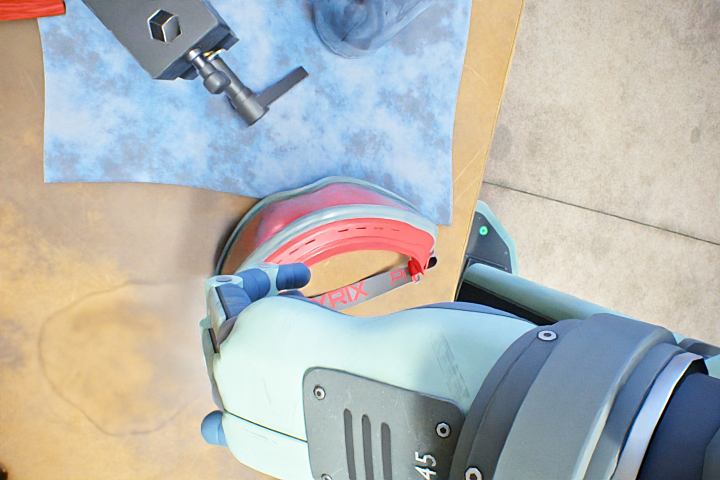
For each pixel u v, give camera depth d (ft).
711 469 0.189
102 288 1.073
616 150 5.089
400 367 0.337
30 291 1.028
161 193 1.082
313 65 1.138
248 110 0.997
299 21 1.114
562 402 0.242
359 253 1.246
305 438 0.379
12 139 0.978
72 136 1.005
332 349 0.368
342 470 0.364
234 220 1.139
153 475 1.167
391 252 1.273
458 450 0.282
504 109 4.616
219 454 1.210
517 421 0.248
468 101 1.276
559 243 5.036
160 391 1.144
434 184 1.274
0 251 1.000
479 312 0.360
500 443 0.257
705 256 5.733
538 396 0.250
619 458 0.223
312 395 0.361
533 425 0.242
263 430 0.403
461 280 3.769
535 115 4.728
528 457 0.236
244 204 1.140
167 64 0.834
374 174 1.222
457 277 1.346
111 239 1.064
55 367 1.065
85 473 1.117
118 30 0.809
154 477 1.168
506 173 4.725
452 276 1.339
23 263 1.016
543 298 2.862
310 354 0.371
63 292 1.049
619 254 5.304
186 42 0.826
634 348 0.256
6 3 0.875
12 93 0.967
